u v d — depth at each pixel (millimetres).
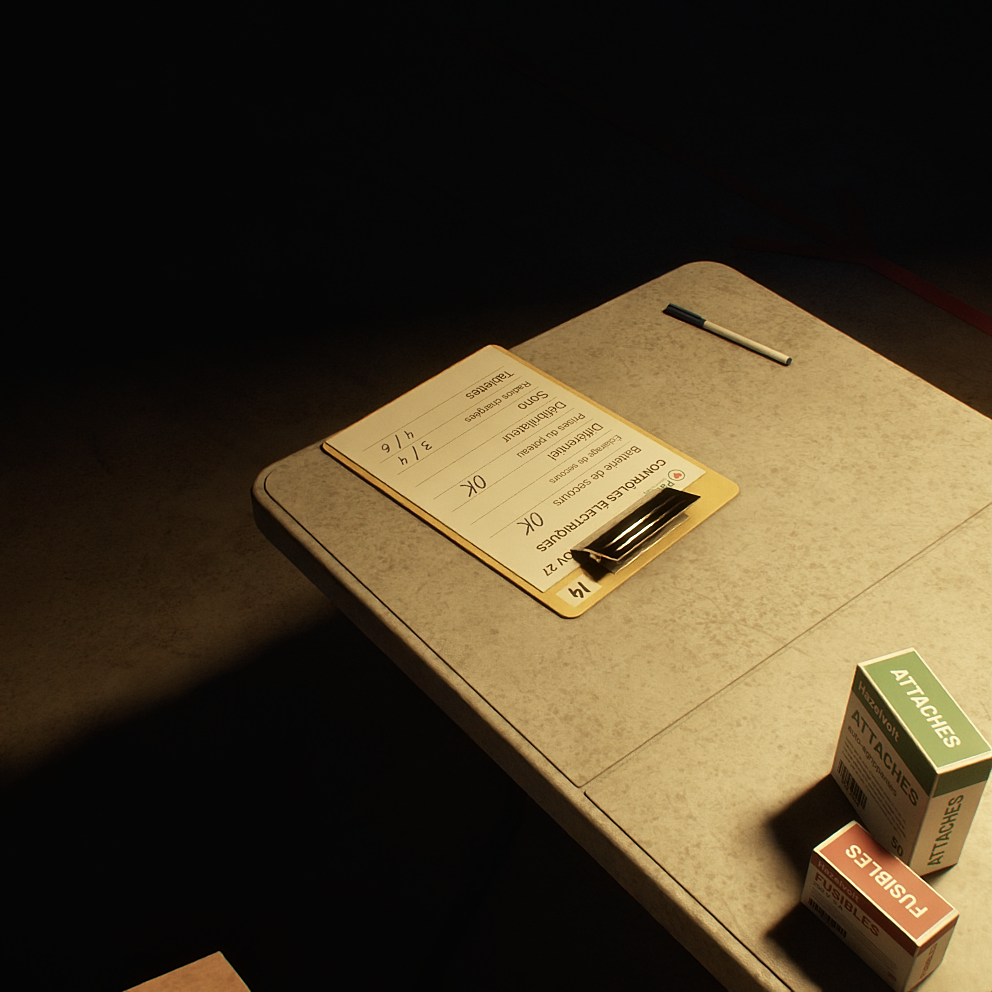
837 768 1049
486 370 1422
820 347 1461
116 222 3046
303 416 2562
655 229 3038
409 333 2752
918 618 1181
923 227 3050
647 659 1146
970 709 1110
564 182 3182
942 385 2640
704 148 3301
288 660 2132
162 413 2566
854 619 1180
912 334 2759
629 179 3194
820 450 1340
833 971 944
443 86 3526
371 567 1222
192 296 2841
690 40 3729
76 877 1853
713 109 3444
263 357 2692
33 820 1918
